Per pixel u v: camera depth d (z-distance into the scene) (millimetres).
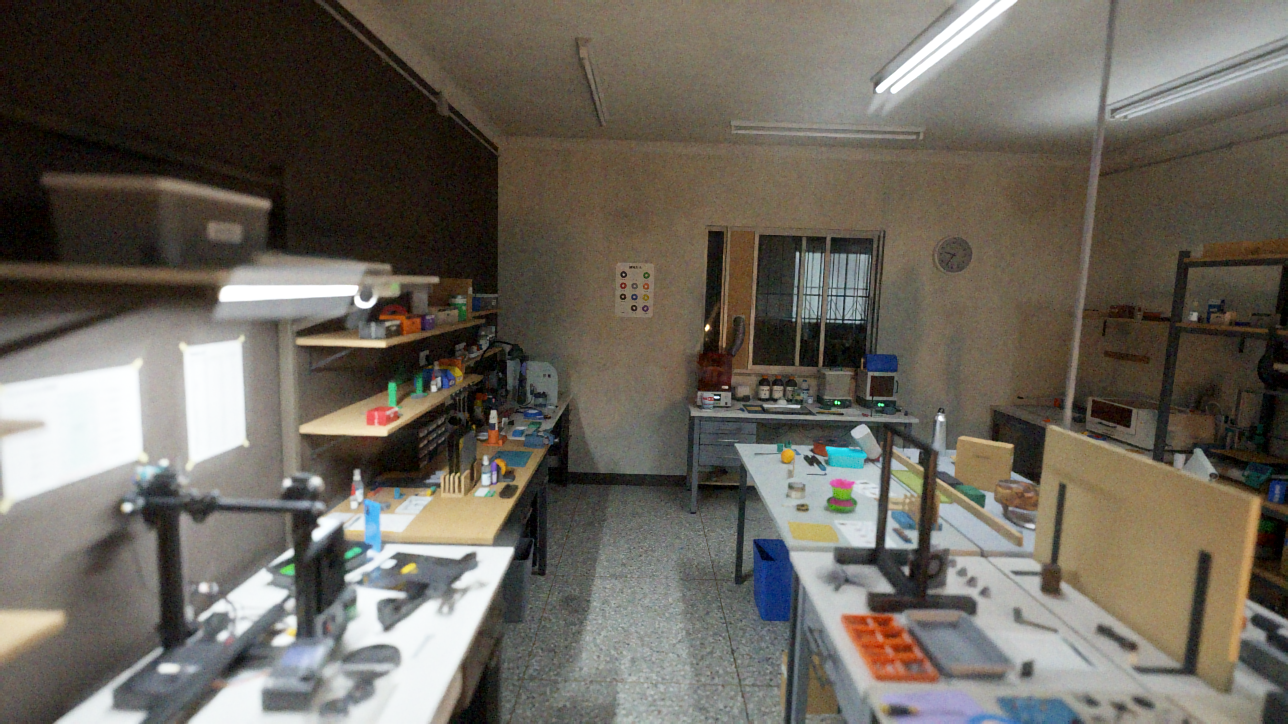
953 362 4858
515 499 2456
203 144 1586
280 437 1963
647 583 3356
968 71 2944
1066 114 3592
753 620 3021
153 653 1406
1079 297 1903
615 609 3080
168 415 1497
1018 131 3998
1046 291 4797
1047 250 4761
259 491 1863
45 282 942
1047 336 4838
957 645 1532
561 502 4534
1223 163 3681
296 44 1984
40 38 1158
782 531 2174
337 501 2346
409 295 2559
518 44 2786
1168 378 3307
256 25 1782
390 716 1228
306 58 2044
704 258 4813
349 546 1898
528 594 3057
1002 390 4886
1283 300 3263
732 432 4320
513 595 2906
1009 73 2954
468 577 1804
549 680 2520
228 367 1705
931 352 4848
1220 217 3688
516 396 4363
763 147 4610
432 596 1576
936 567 1822
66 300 1225
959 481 2647
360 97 2430
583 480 4952
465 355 3511
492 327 4166
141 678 1263
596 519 4233
